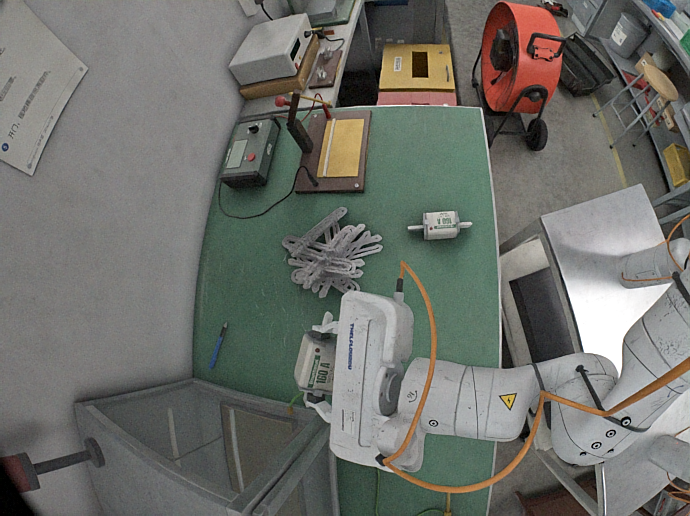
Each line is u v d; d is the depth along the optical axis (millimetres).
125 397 240
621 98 1698
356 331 255
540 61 961
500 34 1068
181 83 420
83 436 122
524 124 1582
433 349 178
